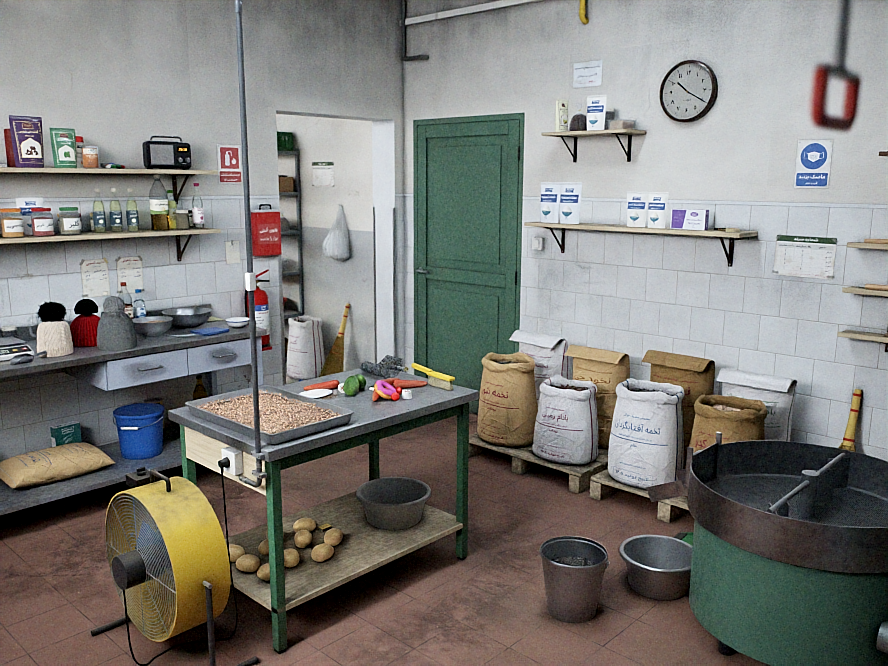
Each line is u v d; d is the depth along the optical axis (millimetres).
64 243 4242
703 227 4257
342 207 6542
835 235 3941
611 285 4873
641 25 4494
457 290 5795
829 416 4085
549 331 5251
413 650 2899
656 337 4710
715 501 2723
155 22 4434
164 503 2681
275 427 2872
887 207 3759
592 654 2881
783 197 4089
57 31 4068
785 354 4196
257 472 2703
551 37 4917
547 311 5239
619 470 4181
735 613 2726
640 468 4095
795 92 3975
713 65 4242
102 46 4242
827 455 3206
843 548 2470
